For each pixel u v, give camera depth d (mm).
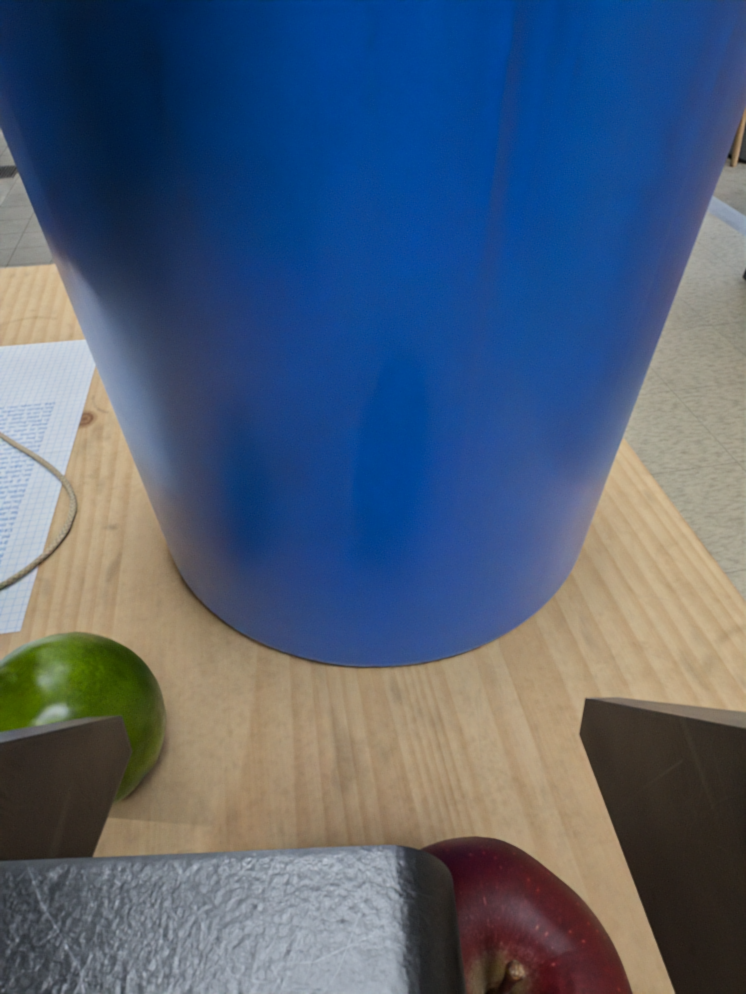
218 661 321
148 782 278
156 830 264
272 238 162
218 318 183
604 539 380
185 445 233
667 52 149
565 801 273
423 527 239
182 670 318
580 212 167
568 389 214
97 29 140
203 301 181
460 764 284
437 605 277
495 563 269
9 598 349
